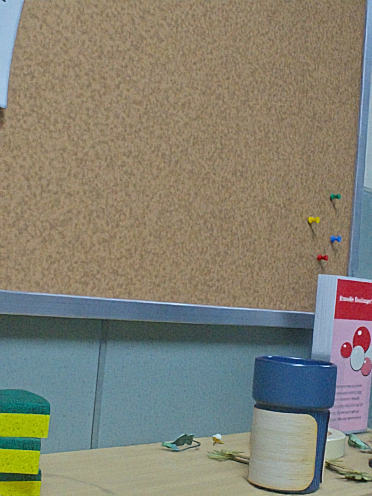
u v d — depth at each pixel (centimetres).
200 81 89.9
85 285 78.4
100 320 81.5
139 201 83.5
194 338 92.1
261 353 101.6
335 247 111.6
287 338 105.7
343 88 112.3
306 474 69.4
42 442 76.3
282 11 101.1
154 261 85.3
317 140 107.6
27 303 72.6
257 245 98.4
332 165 110.5
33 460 57.8
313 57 106.5
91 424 80.9
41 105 73.8
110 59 79.9
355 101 114.8
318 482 71.2
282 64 101.4
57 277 75.8
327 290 100.9
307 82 105.6
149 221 84.6
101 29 78.9
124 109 81.5
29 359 75.0
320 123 108.1
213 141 91.8
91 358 80.7
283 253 102.5
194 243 89.9
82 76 77.3
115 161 80.8
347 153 113.4
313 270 107.7
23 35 72.0
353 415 103.3
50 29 74.2
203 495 66.6
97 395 81.4
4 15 70.3
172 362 89.5
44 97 74.0
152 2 84.0
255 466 71.0
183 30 87.6
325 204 109.5
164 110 85.8
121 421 84.0
